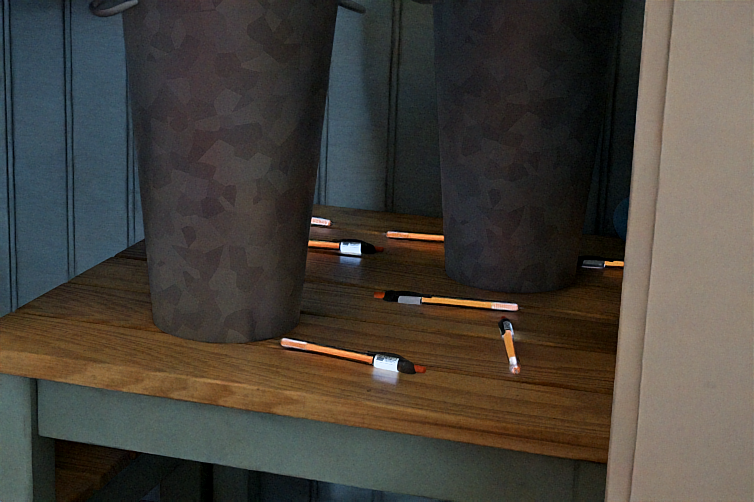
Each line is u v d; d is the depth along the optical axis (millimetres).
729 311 920
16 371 1304
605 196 1737
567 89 1448
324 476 1284
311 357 1313
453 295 1500
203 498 1924
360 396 1229
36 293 1983
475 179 1487
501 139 1461
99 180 1916
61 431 1349
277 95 1273
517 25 1420
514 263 1502
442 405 1217
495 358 1329
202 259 1312
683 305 927
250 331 1340
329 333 1376
